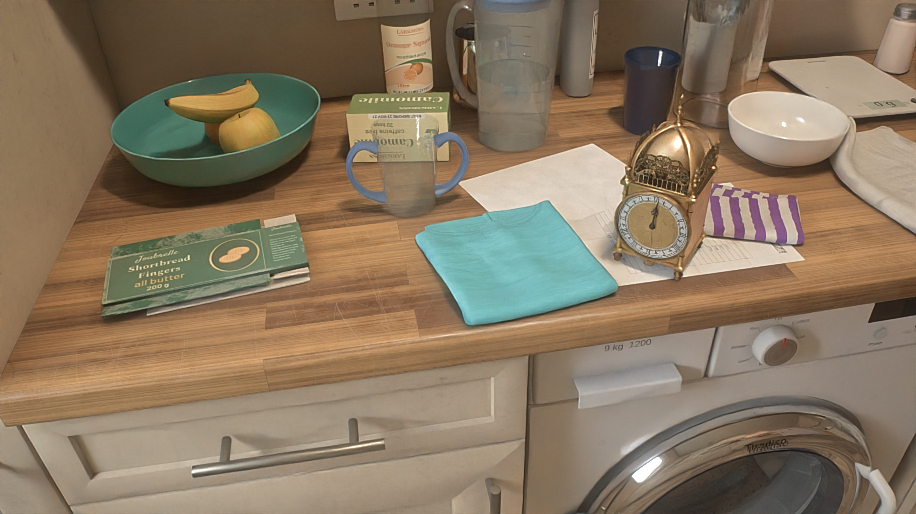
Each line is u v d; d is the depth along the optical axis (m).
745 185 0.868
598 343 0.697
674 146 0.663
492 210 0.838
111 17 1.004
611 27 1.143
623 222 0.718
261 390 0.657
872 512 1.121
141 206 0.874
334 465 0.763
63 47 0.879
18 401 0.618
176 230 0.826
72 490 0.720
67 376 0.633
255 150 0.830
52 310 0.712
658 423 0.884
